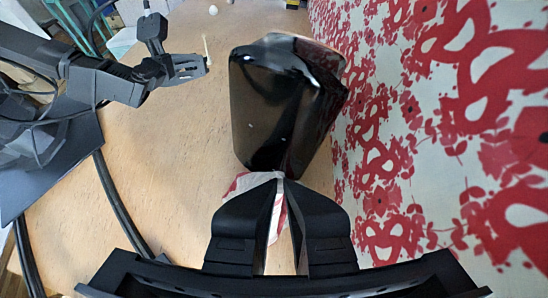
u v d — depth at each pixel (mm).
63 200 266
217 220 69
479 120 85
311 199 89
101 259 235
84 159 296
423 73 138
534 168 50
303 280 52
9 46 84
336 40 386
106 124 367
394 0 161
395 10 163
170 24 623
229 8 731
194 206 314
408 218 150
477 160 86
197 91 438
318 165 378
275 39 145
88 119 338
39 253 204
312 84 135
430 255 52
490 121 76
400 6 153
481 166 83
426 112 139
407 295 56
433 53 121
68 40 1819
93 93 162
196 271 57
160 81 247
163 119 390
